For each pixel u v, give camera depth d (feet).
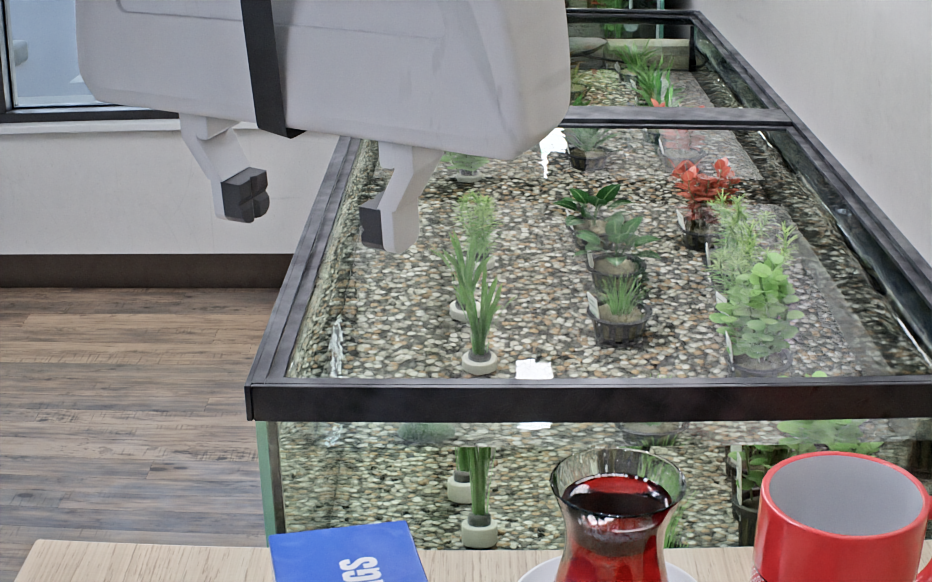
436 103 1.371
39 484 8.100
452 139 1.381
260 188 1.639
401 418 2.278
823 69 4.363
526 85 1.320
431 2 1.333
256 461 8.459
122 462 8.405
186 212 11.042
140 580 2.187
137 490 8.073
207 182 10.941
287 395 2.261
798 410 2.276
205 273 11.248
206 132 1.582
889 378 2.280
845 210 3.493
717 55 5.425
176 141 10.800
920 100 3.352
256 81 1.458
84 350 10.056
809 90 4.567
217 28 1.474
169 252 11.182
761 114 4.083
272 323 2.512
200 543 7.522
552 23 1.361
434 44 1.343
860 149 3.937
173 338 10.291
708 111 4.106
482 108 1.344
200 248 11.169
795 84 4.777
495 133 1.348
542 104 1.357
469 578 2.216
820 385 2.259
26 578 2.175
